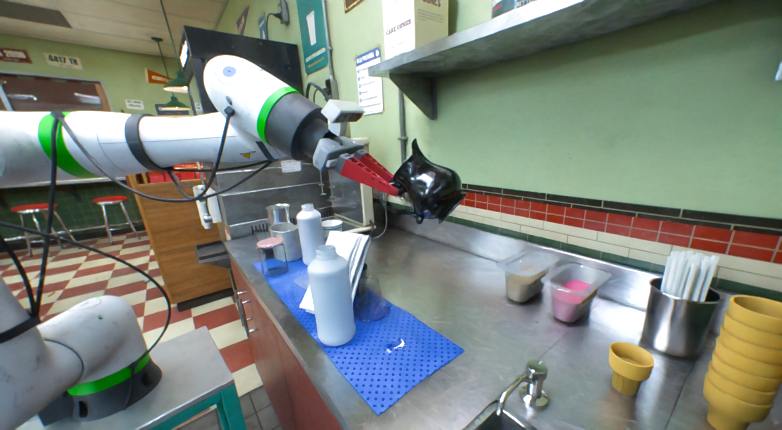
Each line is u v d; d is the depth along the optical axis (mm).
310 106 470
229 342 2062
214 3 3032
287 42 2102
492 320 727
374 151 1552
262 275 1030
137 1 2998
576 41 735
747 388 410
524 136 905
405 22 916
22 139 516
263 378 1450
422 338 672
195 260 2433
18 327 504
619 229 761
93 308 675
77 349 599
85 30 3728
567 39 715
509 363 588
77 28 3674
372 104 1465
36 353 531
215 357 859
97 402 686
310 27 1781
